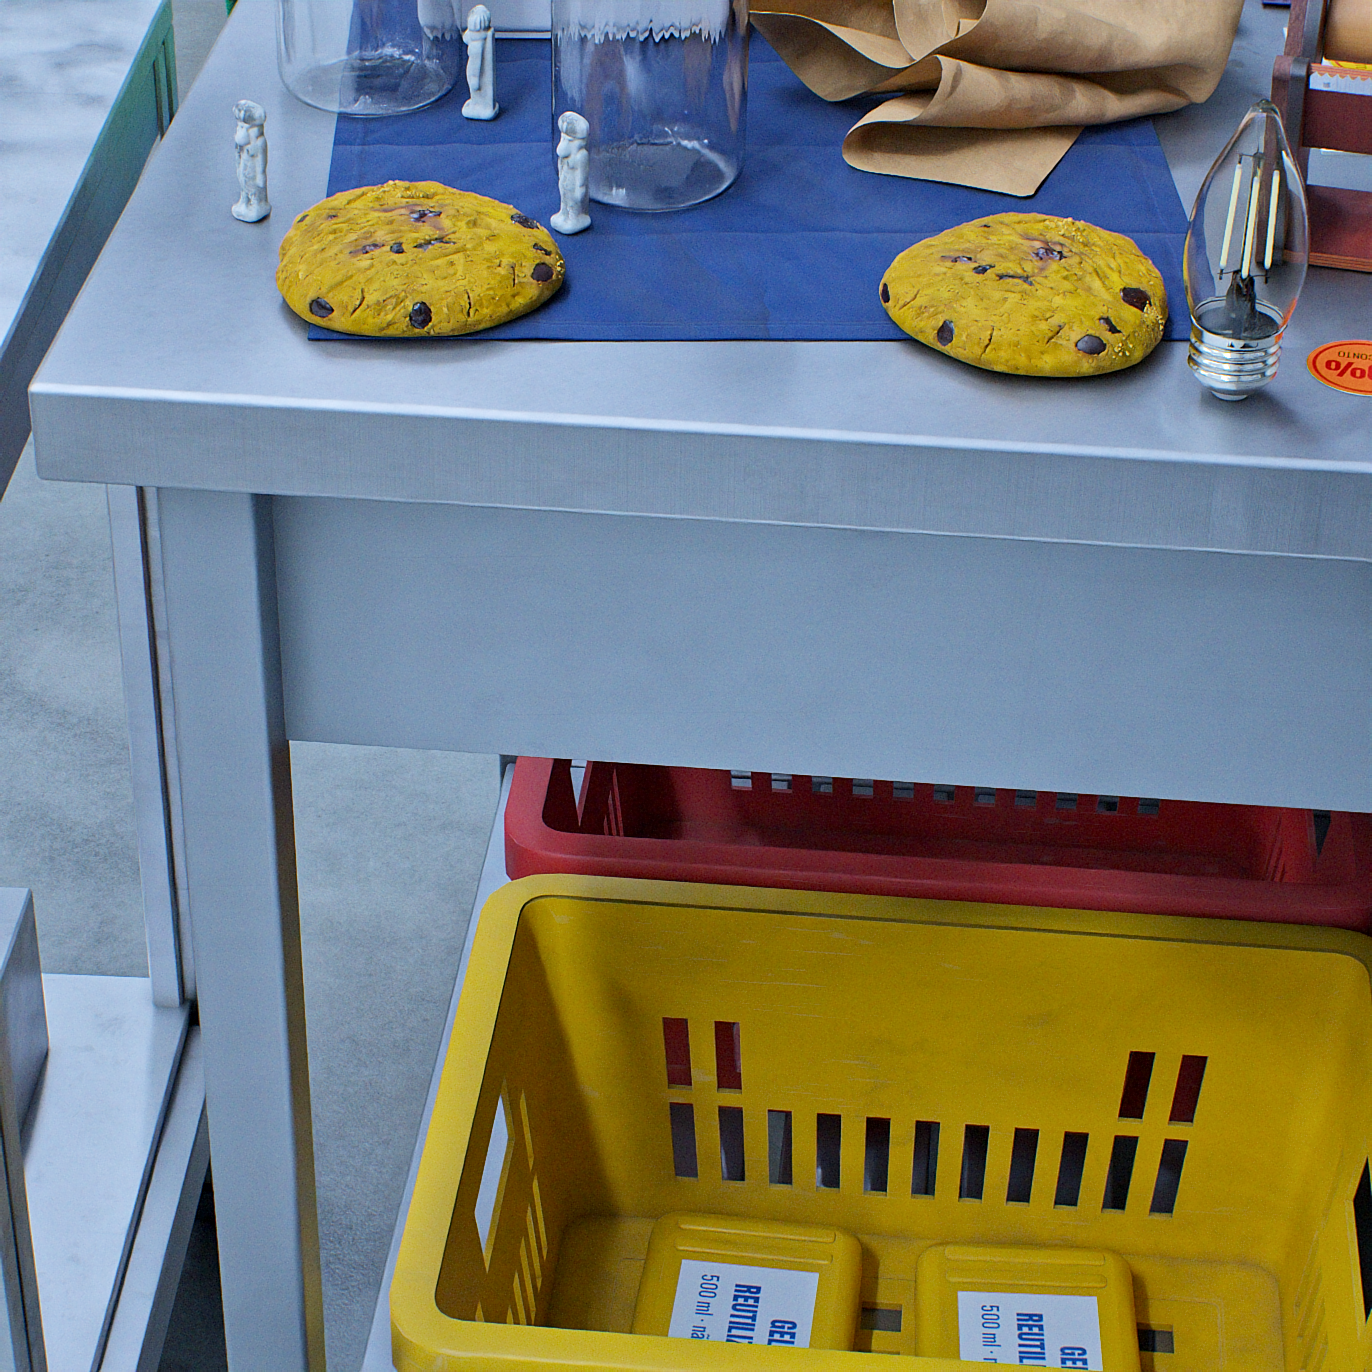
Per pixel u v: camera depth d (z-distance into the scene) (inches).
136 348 38.64
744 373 38.37
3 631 91.94
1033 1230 60.36
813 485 37.60
